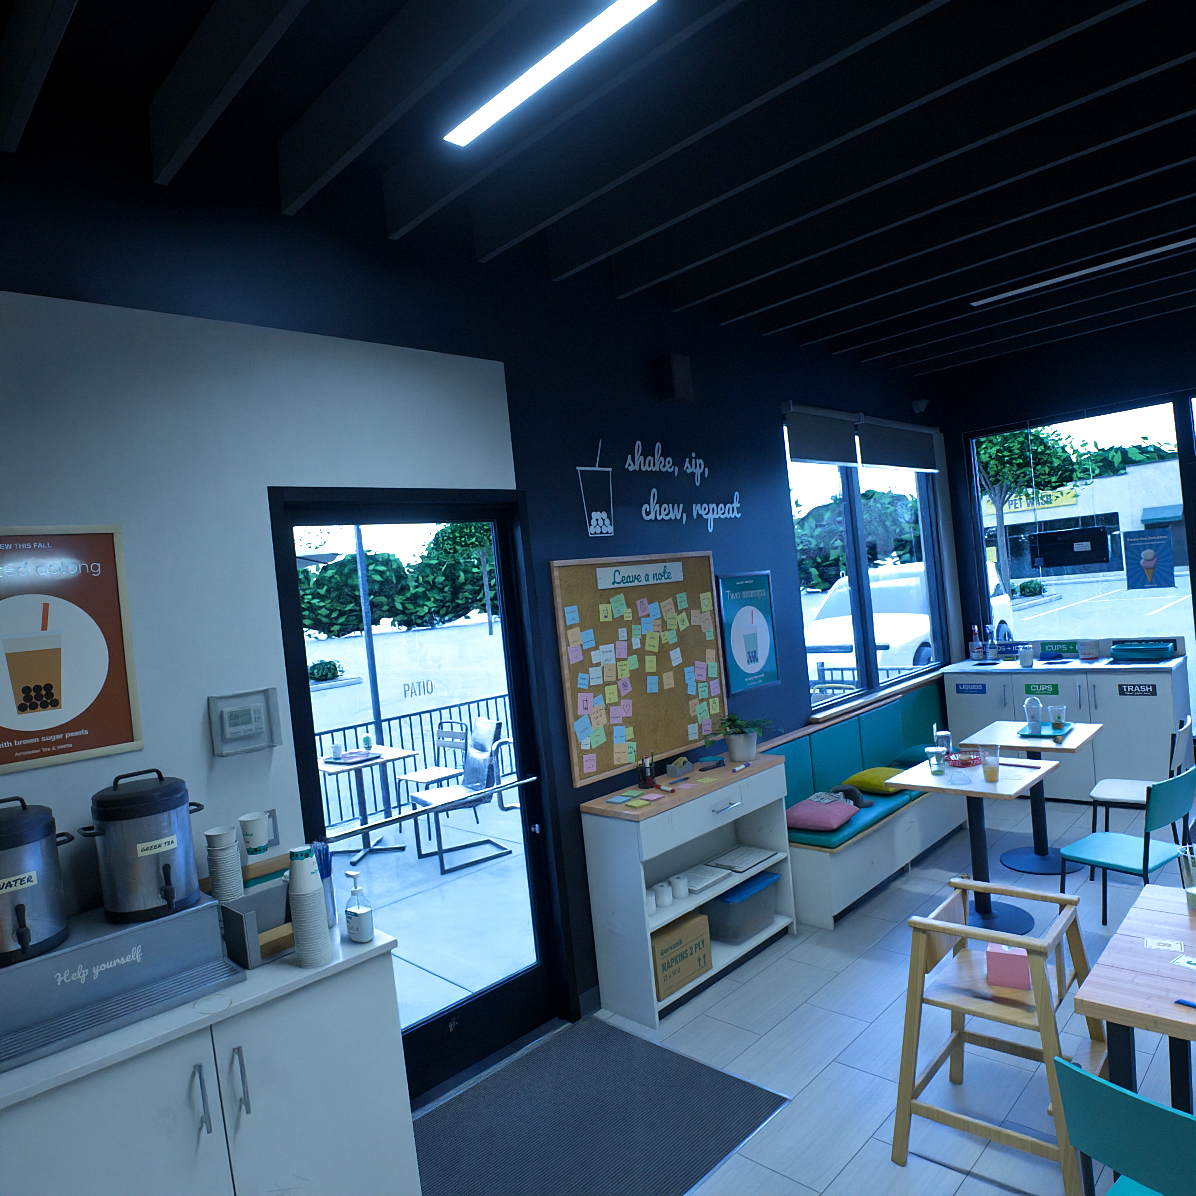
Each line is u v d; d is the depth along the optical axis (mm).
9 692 2098
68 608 2210
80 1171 1683
